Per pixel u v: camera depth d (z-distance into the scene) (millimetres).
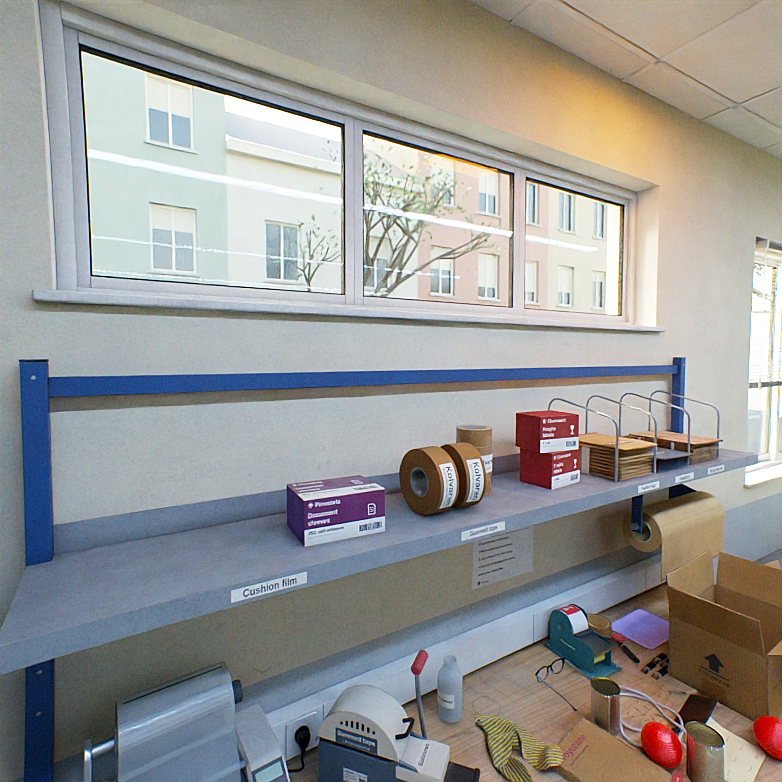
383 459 1382
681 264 2208
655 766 1176
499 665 1573
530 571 1733
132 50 1115
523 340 1670
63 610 745
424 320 1439
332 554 949
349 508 1031
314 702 1239
